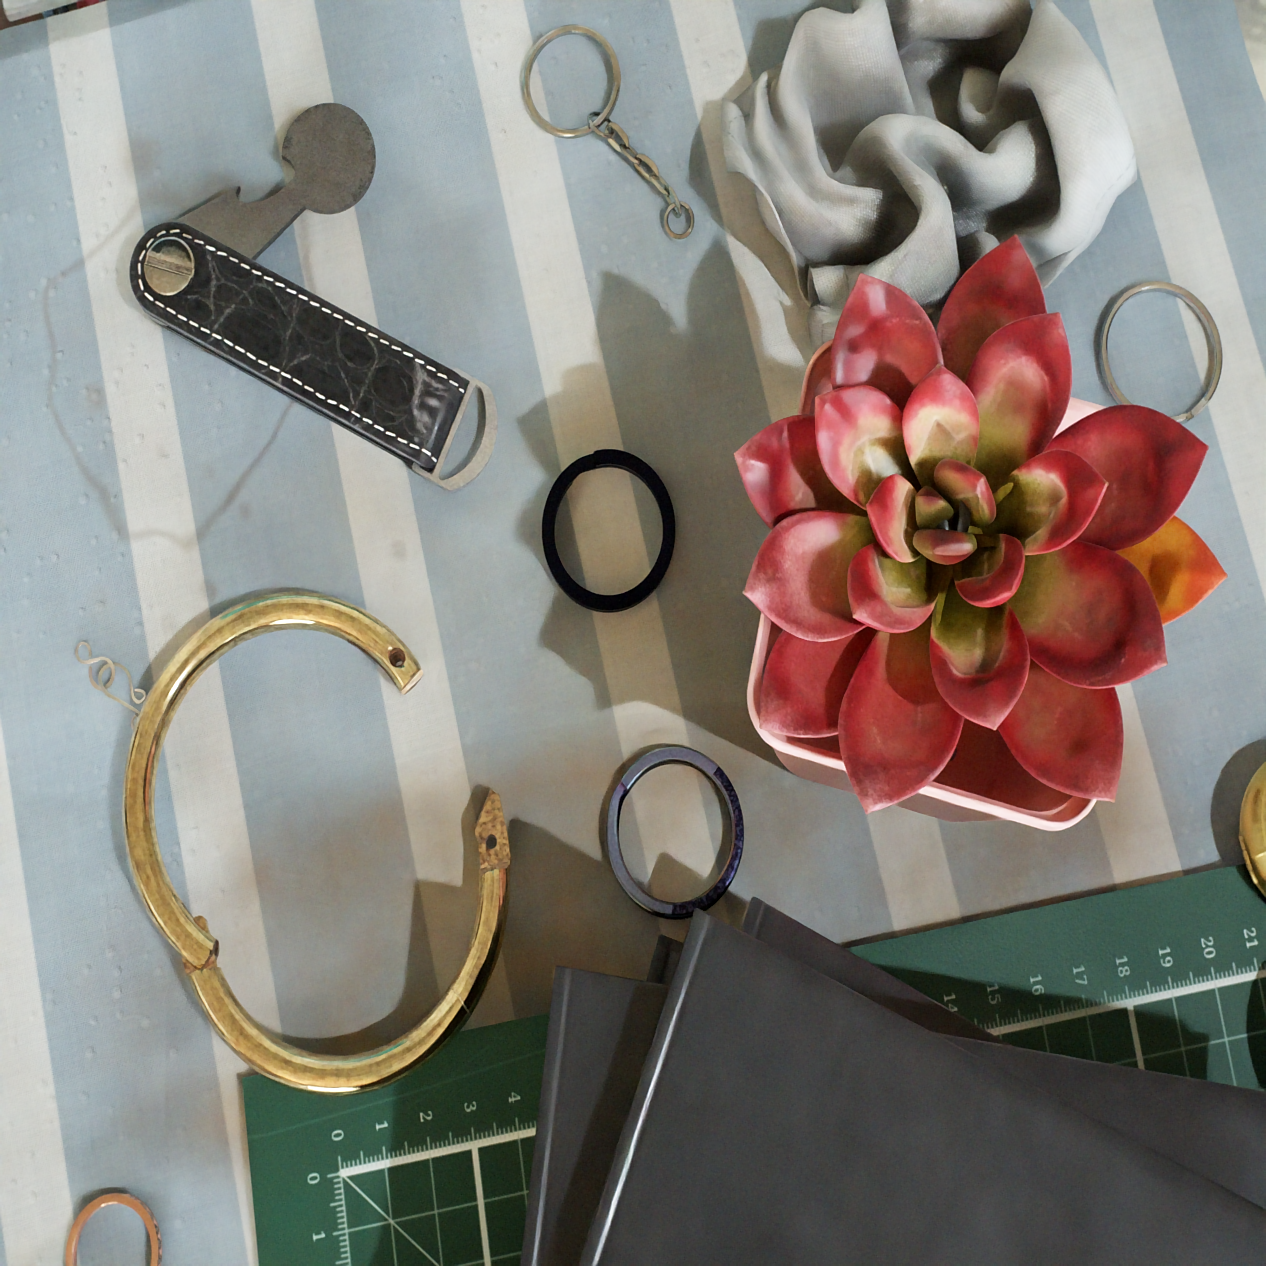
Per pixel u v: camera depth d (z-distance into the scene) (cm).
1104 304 40.6
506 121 41.6
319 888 38.1
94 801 38.5
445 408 39.4
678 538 39.6
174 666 38.1
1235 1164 31.7
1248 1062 37.0
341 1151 36.7
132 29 42.1
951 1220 30.7
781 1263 30.6
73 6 139.2
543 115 41.6
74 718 38.8
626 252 40.9
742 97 41.5
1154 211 41.1
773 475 32.3
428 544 39.6
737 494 39.8
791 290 40.7
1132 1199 30.8
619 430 40.1
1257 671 38.9
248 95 41.7
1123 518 31.1
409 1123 36.8
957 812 35.4
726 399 40.2
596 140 41.5
